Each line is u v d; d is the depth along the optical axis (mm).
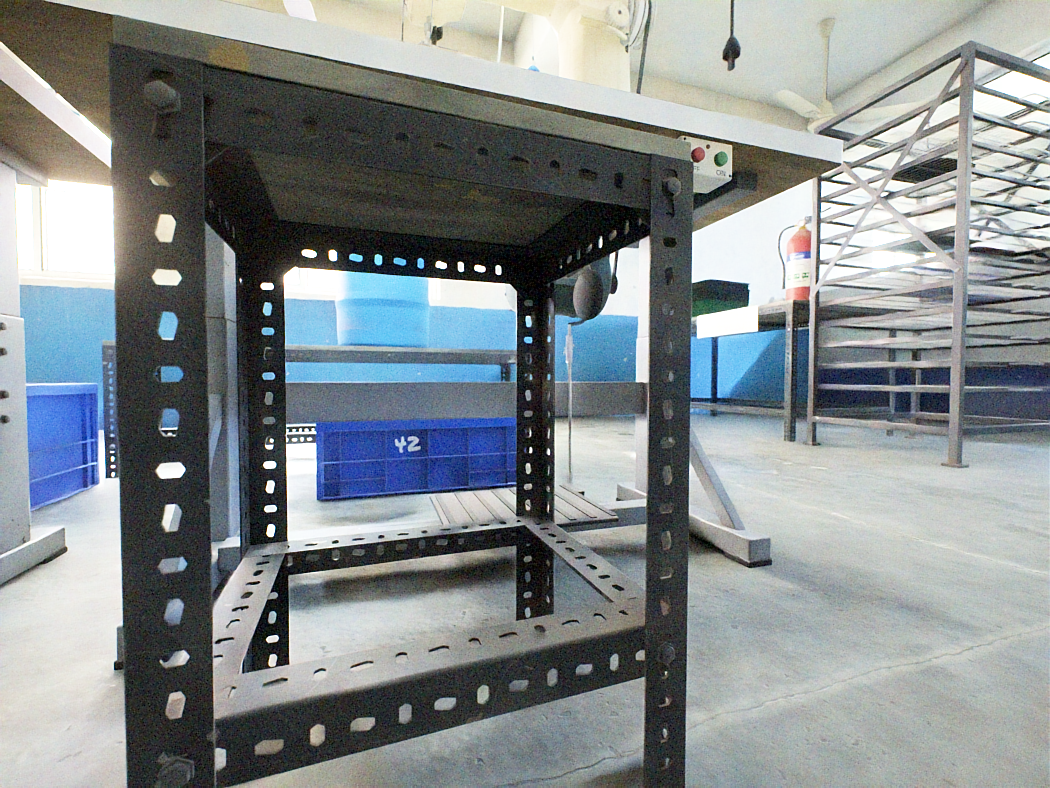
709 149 732
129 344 233
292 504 1224
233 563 731
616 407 1117
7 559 744
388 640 591
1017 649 575
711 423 3451
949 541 956
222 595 397
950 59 1768
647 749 352
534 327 628
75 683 507
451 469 1369
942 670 533
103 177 877
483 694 491
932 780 387
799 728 444
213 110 246
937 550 906
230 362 812
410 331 1840
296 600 697
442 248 579
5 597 704
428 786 380
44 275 2928
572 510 848
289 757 266
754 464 1808
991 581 768
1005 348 3321
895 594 721
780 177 870
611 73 896
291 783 383
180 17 501
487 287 3696
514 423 1416
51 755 411
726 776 390
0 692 492
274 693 274
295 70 257
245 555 486
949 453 1777
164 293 237
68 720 452
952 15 3422
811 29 3563
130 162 231
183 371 241
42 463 1188
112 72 227
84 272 2994
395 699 286
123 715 459
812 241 2322
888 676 522
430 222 488
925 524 1068
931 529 1032
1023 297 2128
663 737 391
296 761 268
